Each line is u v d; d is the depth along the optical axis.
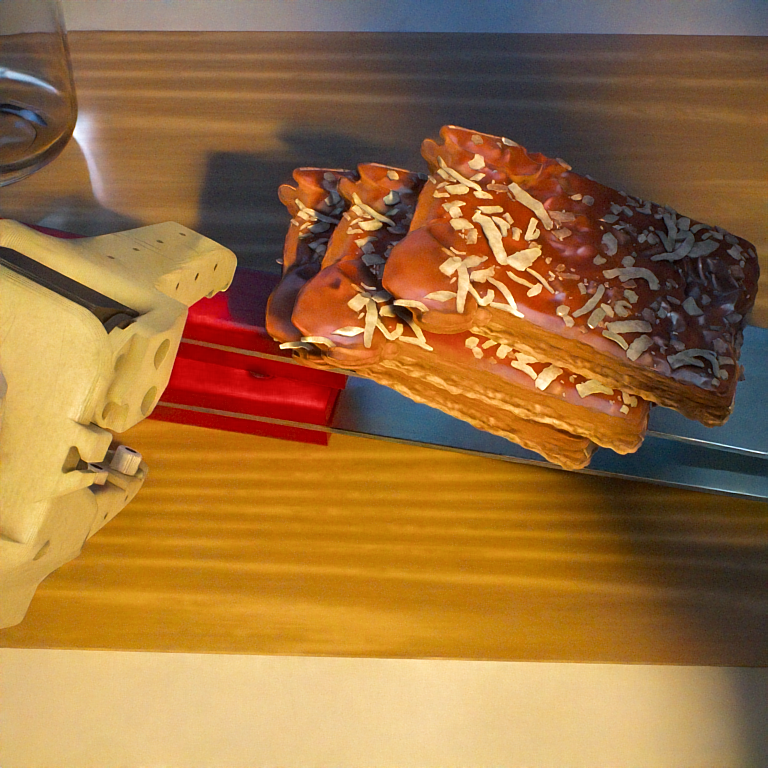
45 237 0.337
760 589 0.384
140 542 0.399
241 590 0.388
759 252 0.474
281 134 0.522
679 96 0.532
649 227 0.381
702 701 0.363
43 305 0.301
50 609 0.385
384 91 0.538
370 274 0.369
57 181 0.506
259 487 0.412
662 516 0.402
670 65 0.546
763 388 0.411
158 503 0.408
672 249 0.380
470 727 0.360
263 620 0.381
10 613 0.329
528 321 0.354
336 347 0.351
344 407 0.420
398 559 0.394
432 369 0.365
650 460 0.404
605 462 0.404
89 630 0.380
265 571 0.392
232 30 0.569
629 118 0.524
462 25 0.568
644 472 0.401
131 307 0.330
